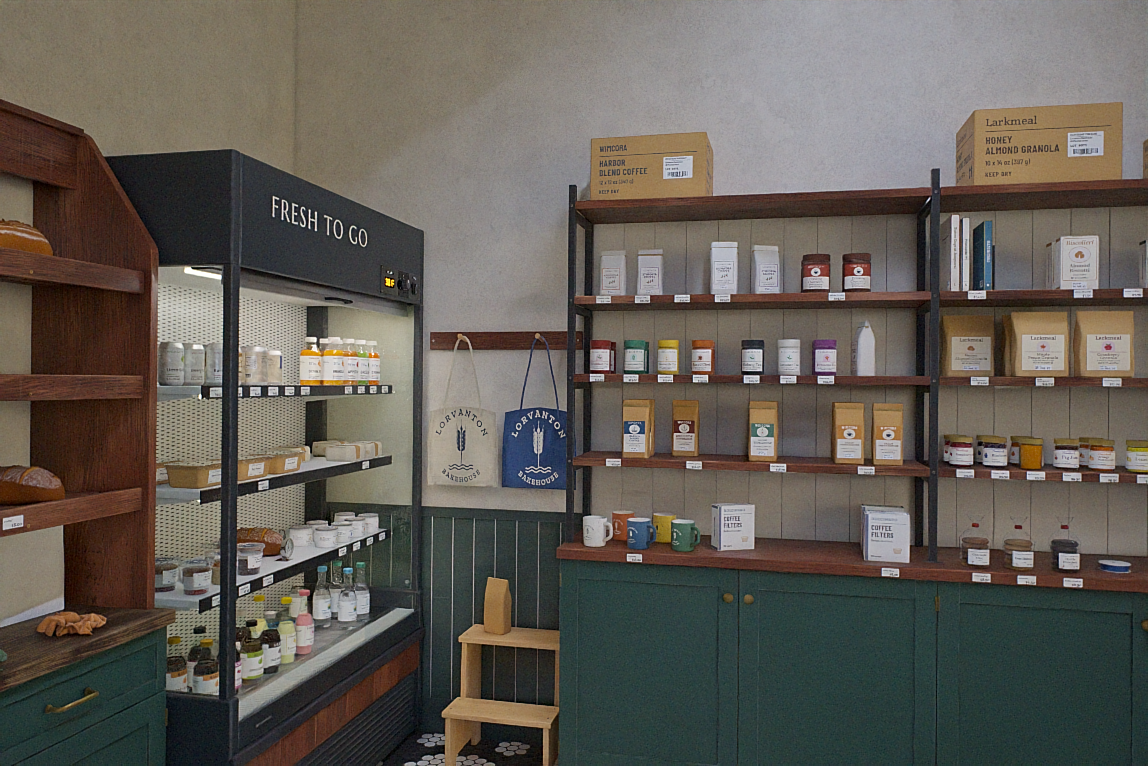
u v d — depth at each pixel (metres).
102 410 2.283
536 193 3.371
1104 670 2.567
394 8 3.514
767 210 3.007
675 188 2.946
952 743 2.656
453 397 3.445
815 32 3.133
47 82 2.393
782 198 2.852
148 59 2.775
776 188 3.161
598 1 3.319
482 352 3.418
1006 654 2.629
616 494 3.279
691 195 2.932
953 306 2.972
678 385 3.227
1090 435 2.907
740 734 2.804
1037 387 2.946
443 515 3.444
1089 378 2.638
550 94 3.361
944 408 3.013
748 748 2.798
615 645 2.907
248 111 3.300
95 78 2.561
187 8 2.956
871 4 3.089
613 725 2.907
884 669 2.710
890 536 2.753
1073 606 2.582
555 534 3.341
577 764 2.928
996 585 2.631
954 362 2.858
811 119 3.134
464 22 3.444
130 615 2.198
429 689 3.457
